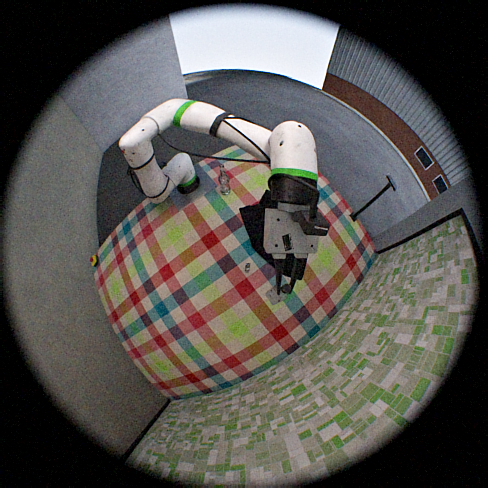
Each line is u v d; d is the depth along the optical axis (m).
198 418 0.307
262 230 0.832
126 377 0.691
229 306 0.745
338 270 0.774
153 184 0.533
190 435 0.158
